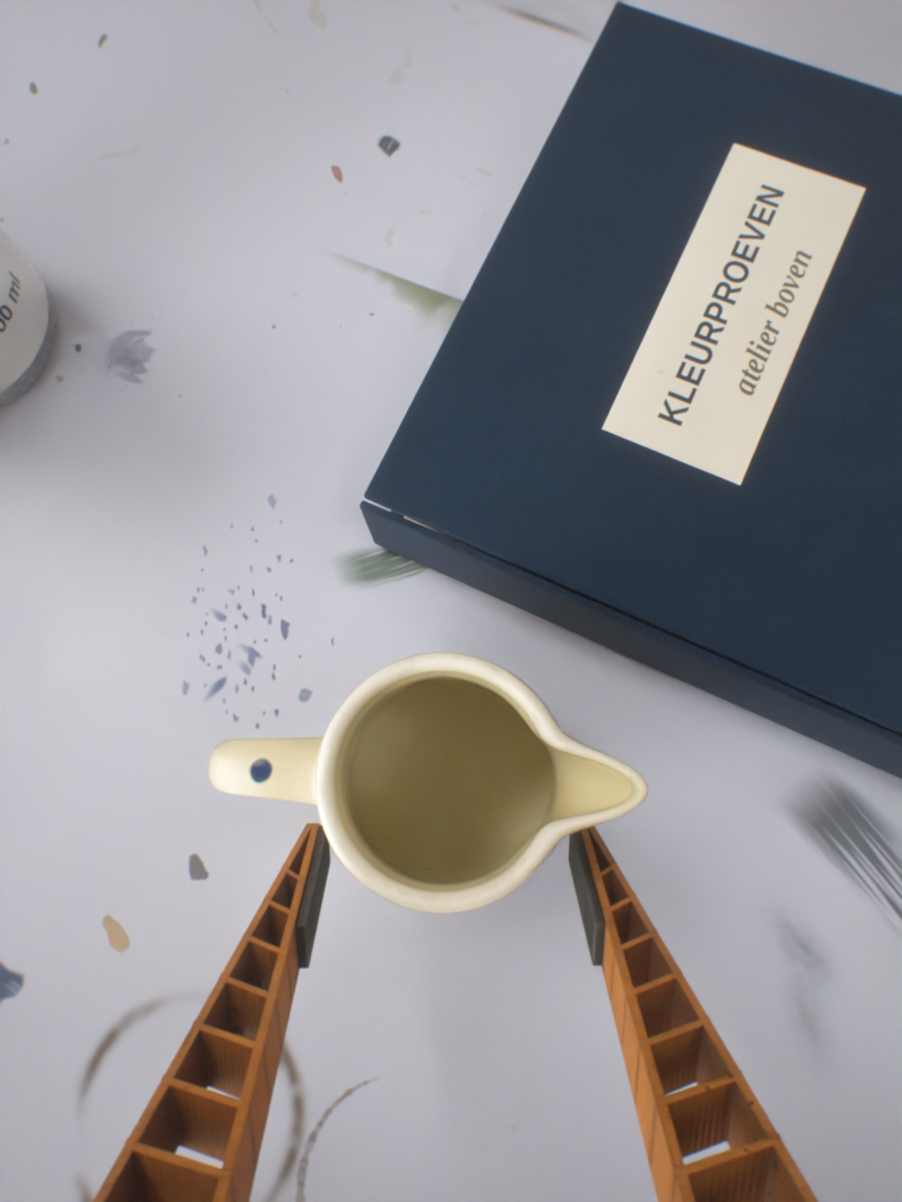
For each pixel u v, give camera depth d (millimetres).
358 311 272
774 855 228
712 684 224
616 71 243
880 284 224
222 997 138
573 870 178
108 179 287
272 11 301
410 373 266
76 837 235
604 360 222
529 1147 213
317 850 174
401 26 298
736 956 222
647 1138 123
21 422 267
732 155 235
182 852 233
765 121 238
